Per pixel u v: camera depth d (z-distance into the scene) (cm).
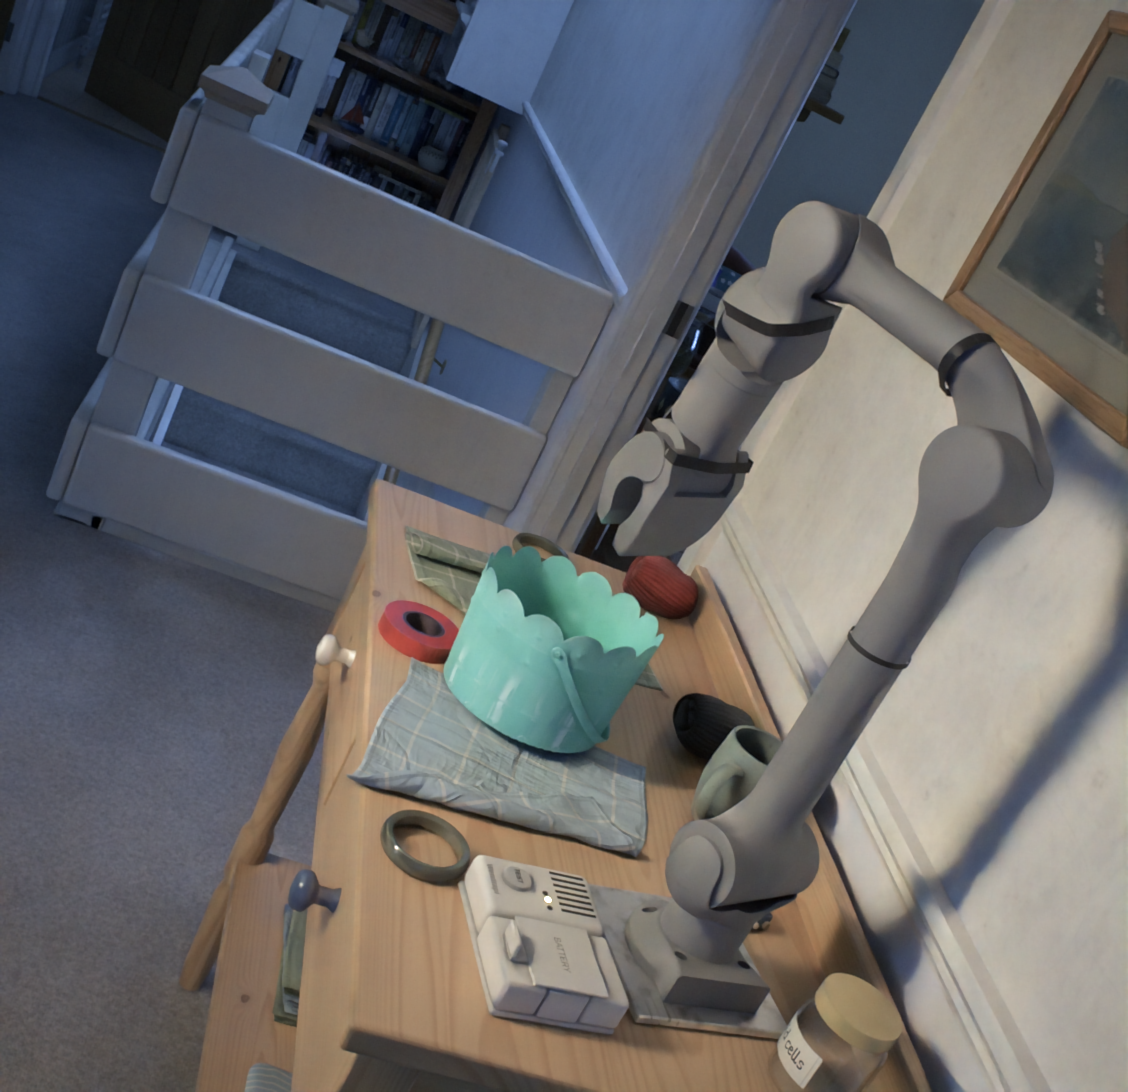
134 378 285.3
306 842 238.4
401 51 572.8
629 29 377.1
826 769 104.2
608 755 138.5
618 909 115.1
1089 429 120.4
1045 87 149.5
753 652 166.6
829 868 127.9
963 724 122.1
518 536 174.2
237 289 524.7
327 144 597.6
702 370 114.0
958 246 155.0
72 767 228.5
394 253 276.6
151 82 610.6
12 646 249.6
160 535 296.9
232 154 265.4
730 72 267.8
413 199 598.5
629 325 270.8
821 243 104.3
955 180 161.6
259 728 261.3
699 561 191.0
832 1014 102.3
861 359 167.8
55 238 444.6
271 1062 161.3
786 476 176.0
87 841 215.2
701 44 296.9
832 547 157.3
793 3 248.6
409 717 128.1
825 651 150.1
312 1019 112.1
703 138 261.8
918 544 97.6
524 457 298.1
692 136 276.9
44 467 311.7
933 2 526.7
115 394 286.2
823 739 103.2
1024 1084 96.9
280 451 506.0
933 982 113.3
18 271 406.3
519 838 119.2
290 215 271.4
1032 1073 98.0
